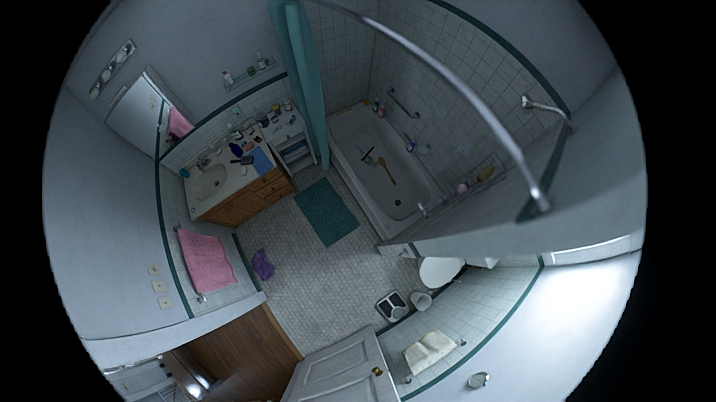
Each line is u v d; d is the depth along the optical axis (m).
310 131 1.711
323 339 1.714
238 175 1.403
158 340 0.380
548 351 0.233
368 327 1.717
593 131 0.130
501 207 0.390
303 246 2.048
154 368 0.829
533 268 0.891
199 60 0.752
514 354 0.420
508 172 0.654
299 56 0.836
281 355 1.623
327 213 2.153
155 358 1.097
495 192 0.565
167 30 0.410
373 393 0.679
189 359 1.299
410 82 1.364
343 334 1.736
